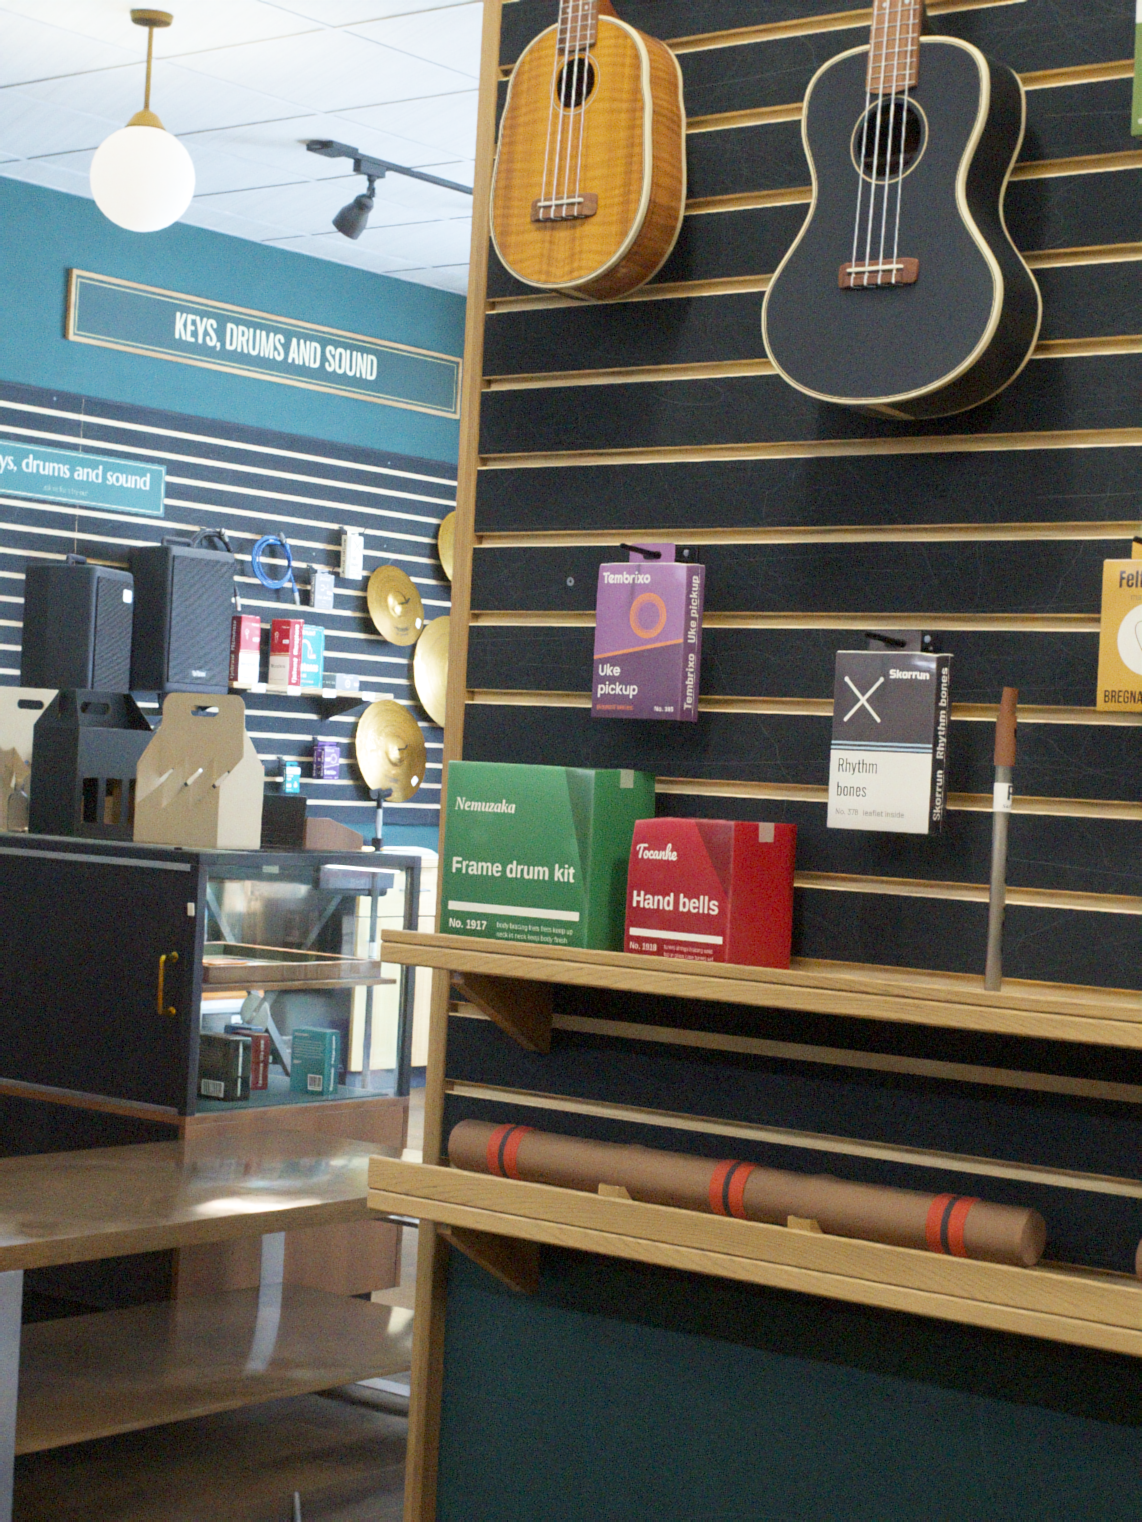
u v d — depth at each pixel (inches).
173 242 355.74
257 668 362.46
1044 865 88.09
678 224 95.63
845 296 88.41
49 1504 156.63
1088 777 87.20
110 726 206.58
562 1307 100.85
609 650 96.05
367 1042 281.75
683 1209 97.30
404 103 285.87
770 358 90.08
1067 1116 87.28
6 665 335.82
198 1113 192.89
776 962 92.36
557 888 94.76
